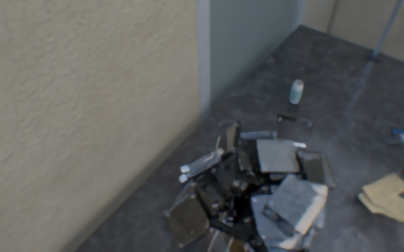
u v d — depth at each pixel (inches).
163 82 45.62
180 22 42.48
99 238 40.28
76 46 31.19
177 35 43.24
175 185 44.84
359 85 56.81
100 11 31.57
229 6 51.88
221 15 51.18
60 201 39.62
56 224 41.01
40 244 40.30
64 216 41.57
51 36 28.61
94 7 30.81
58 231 41.99
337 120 51.75
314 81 57.73
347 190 43.74
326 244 39.15
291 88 51.83
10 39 25.87
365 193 41.97
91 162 40.96
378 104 53.78
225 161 47.21
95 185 43.86
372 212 41.35
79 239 46.71
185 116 55.50
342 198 43.00
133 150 47.40
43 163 34.62
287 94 55.79
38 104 30.75
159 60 42.59
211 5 47.66
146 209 42.64
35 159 33.50
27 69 28.21
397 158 46.85
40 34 27.70
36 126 31.71
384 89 56.02
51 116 32.62
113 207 50.20
